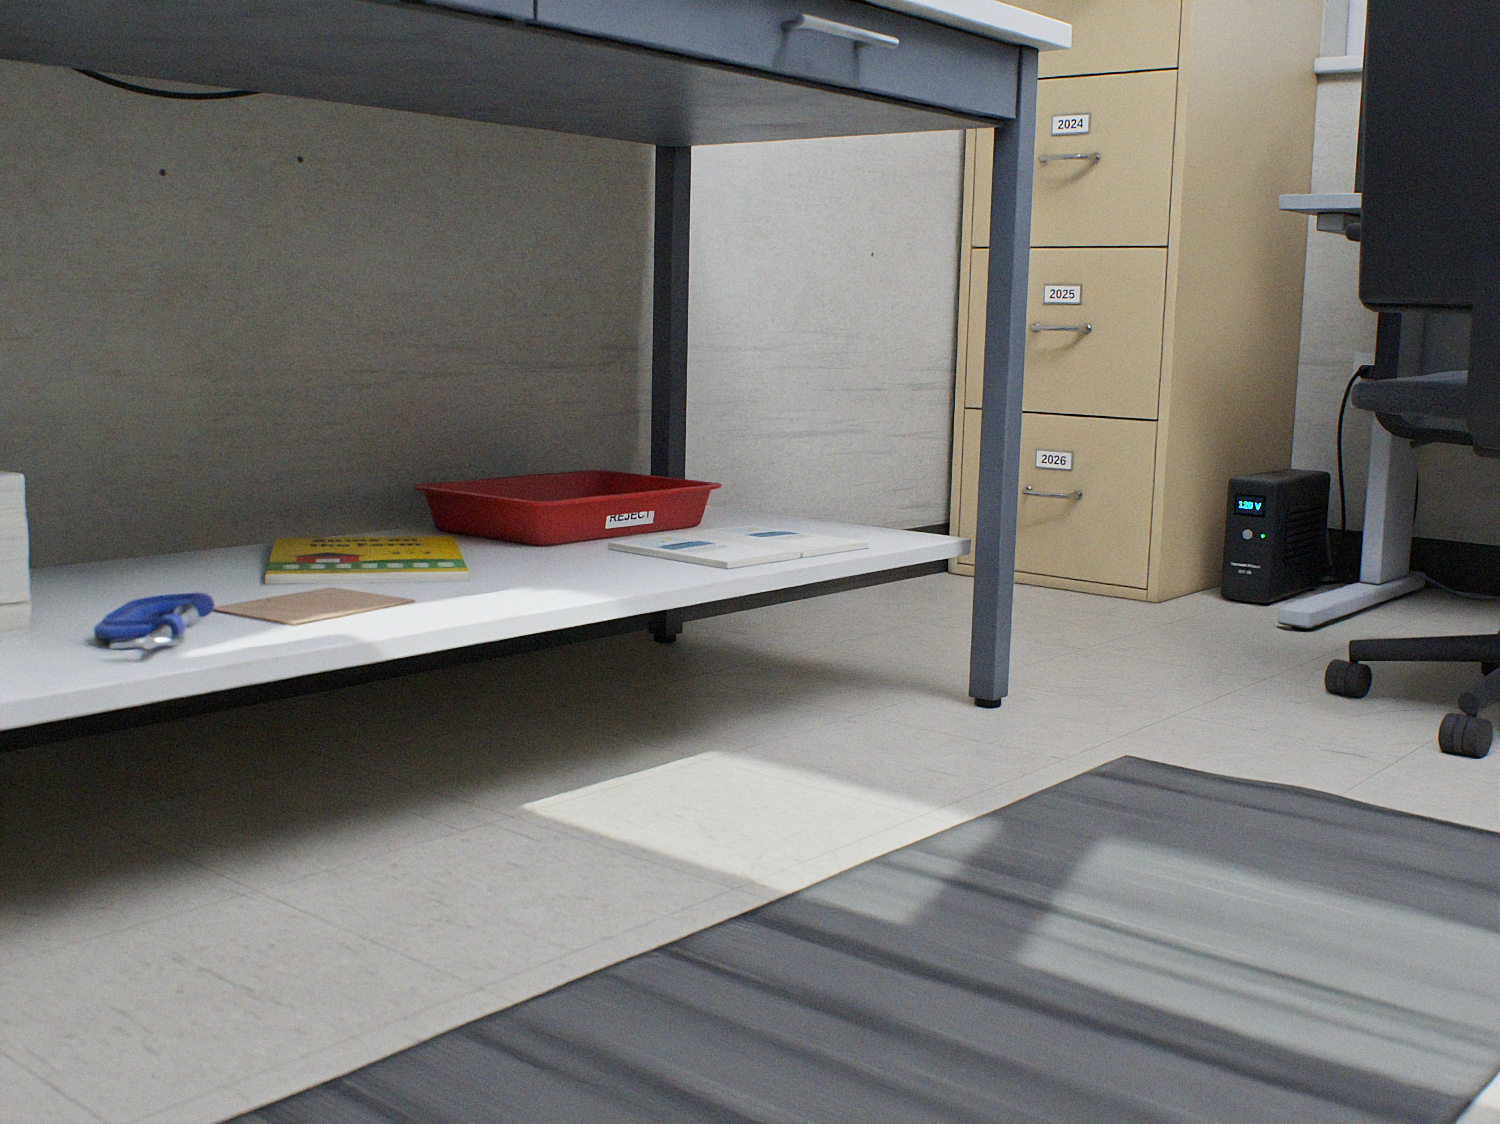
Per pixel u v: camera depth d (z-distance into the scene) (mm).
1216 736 2063
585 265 2477
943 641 2630
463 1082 1087
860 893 1463
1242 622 2862
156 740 1919
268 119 2025
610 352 2541
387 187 2178
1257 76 3105
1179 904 1456
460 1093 1072
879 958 1318
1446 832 1670
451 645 1521
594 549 2025
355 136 2128
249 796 1712
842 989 1255
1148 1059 1146
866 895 1458
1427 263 1990
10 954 1279
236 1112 1040
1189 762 1937
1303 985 1280
